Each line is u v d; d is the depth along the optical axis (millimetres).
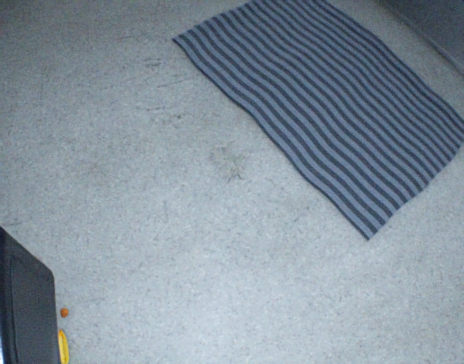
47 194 989
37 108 1101
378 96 1099
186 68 1147
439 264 904
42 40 1219
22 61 1183
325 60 1153
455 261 905
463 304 855
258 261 920
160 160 1026
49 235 944
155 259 923
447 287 878
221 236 945
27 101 1113
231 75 1126
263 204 976
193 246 935
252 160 1024
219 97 1103
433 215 958
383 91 1107
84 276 904
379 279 896
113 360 824
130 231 950
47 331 625
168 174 1010
